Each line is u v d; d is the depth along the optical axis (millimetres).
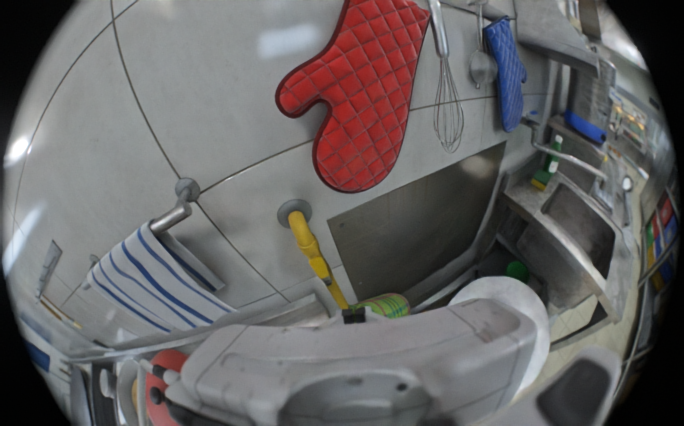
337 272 472
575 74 245
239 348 88
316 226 354
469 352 52
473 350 52
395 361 74
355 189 282
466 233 673
